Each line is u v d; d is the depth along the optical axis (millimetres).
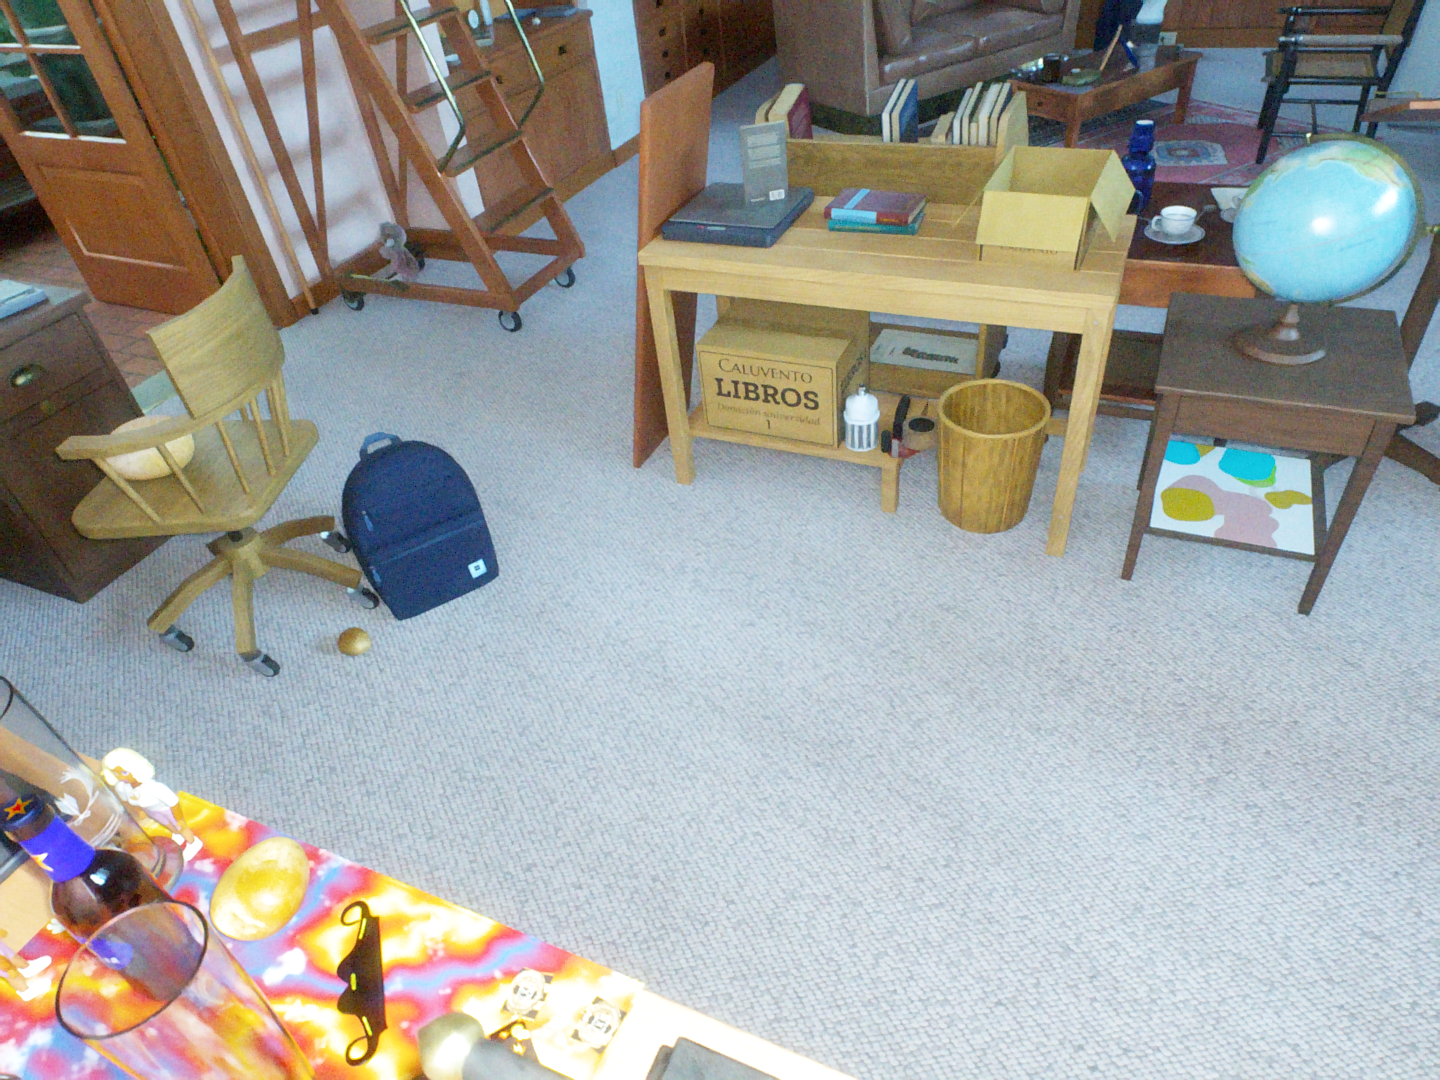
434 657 2301
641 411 2706
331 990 742
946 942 1637
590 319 3684
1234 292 2291
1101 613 2211
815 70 5143
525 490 2818
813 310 2598
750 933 1682
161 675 2340
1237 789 1818
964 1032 1521
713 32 5846
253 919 748
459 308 3876
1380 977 1530
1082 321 1982
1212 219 2437
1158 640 2130
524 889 1791
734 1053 679
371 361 3574
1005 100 2291
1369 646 2062
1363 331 2016
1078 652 2124
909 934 1654
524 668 2244
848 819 1844
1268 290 1864
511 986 723
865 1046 1518
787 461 2810
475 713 2147
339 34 3070
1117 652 2113
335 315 3933
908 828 1817
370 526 2242
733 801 1900
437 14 3292
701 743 2021
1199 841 1741
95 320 4123
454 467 2304
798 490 2693
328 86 3854
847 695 2088
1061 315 1993
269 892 750
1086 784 1857
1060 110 4391
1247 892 1659
